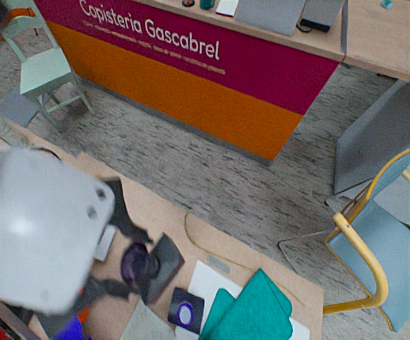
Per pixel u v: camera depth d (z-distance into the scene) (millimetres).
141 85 1673
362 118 1493
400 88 1205
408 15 934
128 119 1936
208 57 1150
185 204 1549
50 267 143
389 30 887
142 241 218
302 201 1537
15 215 134
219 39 1036
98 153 1773
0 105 2045
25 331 346
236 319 475
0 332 358
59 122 1940
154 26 1171
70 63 1978
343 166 1546
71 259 153
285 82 1036
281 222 1471
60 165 162
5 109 2024
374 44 846
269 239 1421
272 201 1543
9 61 2371
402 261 920
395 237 979
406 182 1126
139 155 1754
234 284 513
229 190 1591
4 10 77
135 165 1711
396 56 810
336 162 1664
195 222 585
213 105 1428
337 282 1295
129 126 1898
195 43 1123
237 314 479
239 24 934
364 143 1381
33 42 2527
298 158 1703
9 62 2363
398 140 1100
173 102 1632
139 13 1155
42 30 2639
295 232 1438
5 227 129
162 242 264
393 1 990
